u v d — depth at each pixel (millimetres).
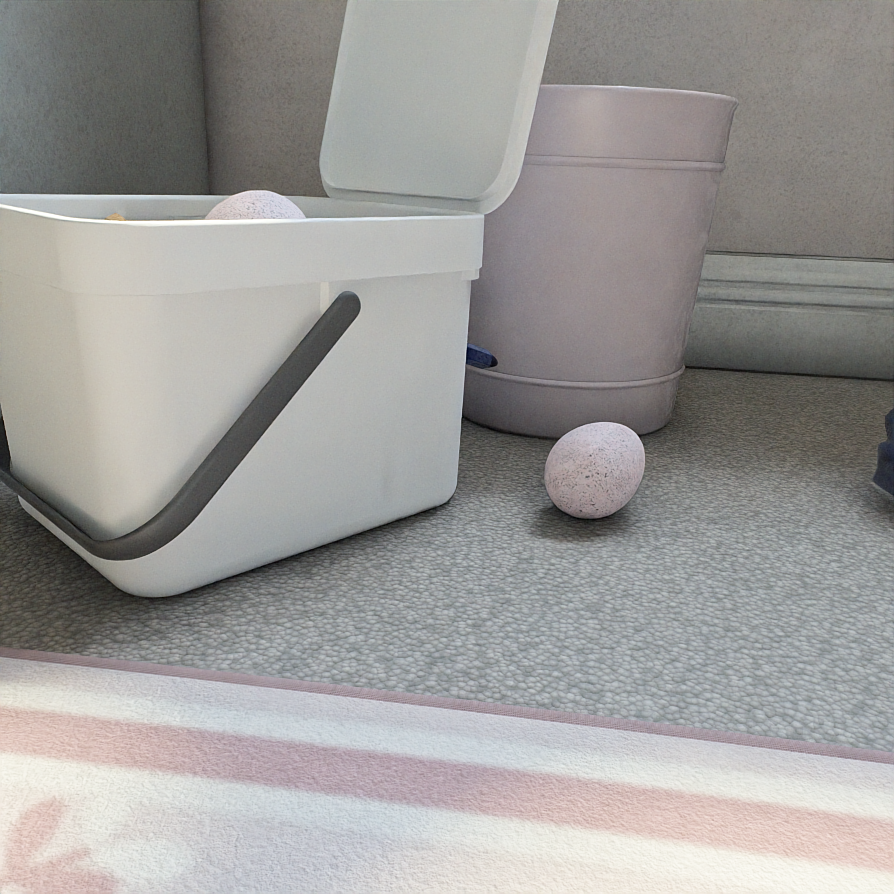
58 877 261
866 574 490
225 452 402
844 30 878
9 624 405
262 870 266
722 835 287
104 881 260
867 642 419
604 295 653
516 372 690
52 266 370
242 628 408
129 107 808
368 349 465
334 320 427
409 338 484
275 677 363
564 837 283
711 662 396
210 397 405
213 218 413
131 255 356
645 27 902
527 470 633
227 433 403
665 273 664
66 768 306
